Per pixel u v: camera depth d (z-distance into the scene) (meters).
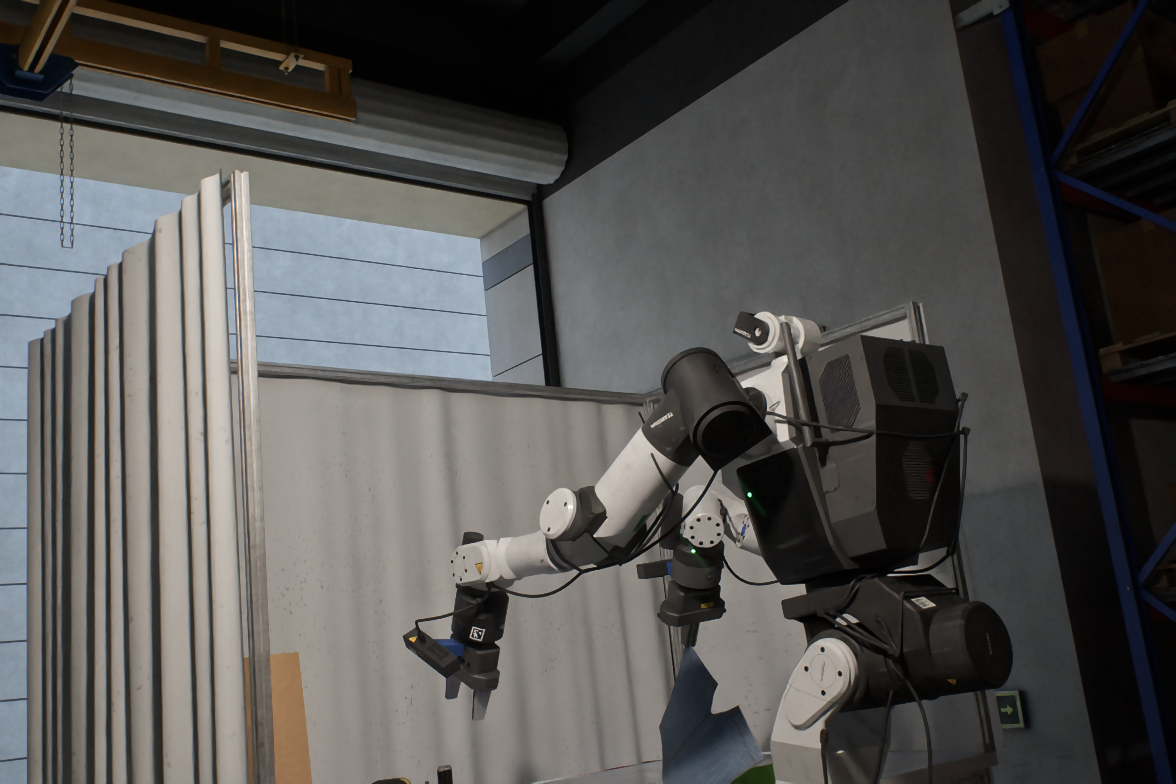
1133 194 5.283
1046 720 4.726
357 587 2.544
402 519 2.658
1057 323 5.168
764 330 1.764
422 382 2.736
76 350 1.966
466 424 2.841
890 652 1.542
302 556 2.478
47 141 6.272
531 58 7.743
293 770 1.972
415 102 6.917
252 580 1.449
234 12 6.612
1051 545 4.747
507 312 8.013
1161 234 4.803
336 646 2.468
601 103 7.354
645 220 6.944
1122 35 4.698
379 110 6.759
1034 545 4.808
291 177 7.032
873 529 1.557
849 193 5.695
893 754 2.498
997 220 5.077
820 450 1.622
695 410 1.559
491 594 1.906
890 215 5.488
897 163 5.471
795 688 1.641
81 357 1.954
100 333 1.884
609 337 7.166
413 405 2.761
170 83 5.109
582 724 2.833
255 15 6.663
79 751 1.813
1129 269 4.907
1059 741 4.676
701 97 6.599
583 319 7.390
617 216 7.163
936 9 5.338
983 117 5.218
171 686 1.543
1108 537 4.609
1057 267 4.843
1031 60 5.068
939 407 1.648
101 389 1.862
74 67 4.780
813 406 1.636
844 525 1.586
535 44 7.712
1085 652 4.680
